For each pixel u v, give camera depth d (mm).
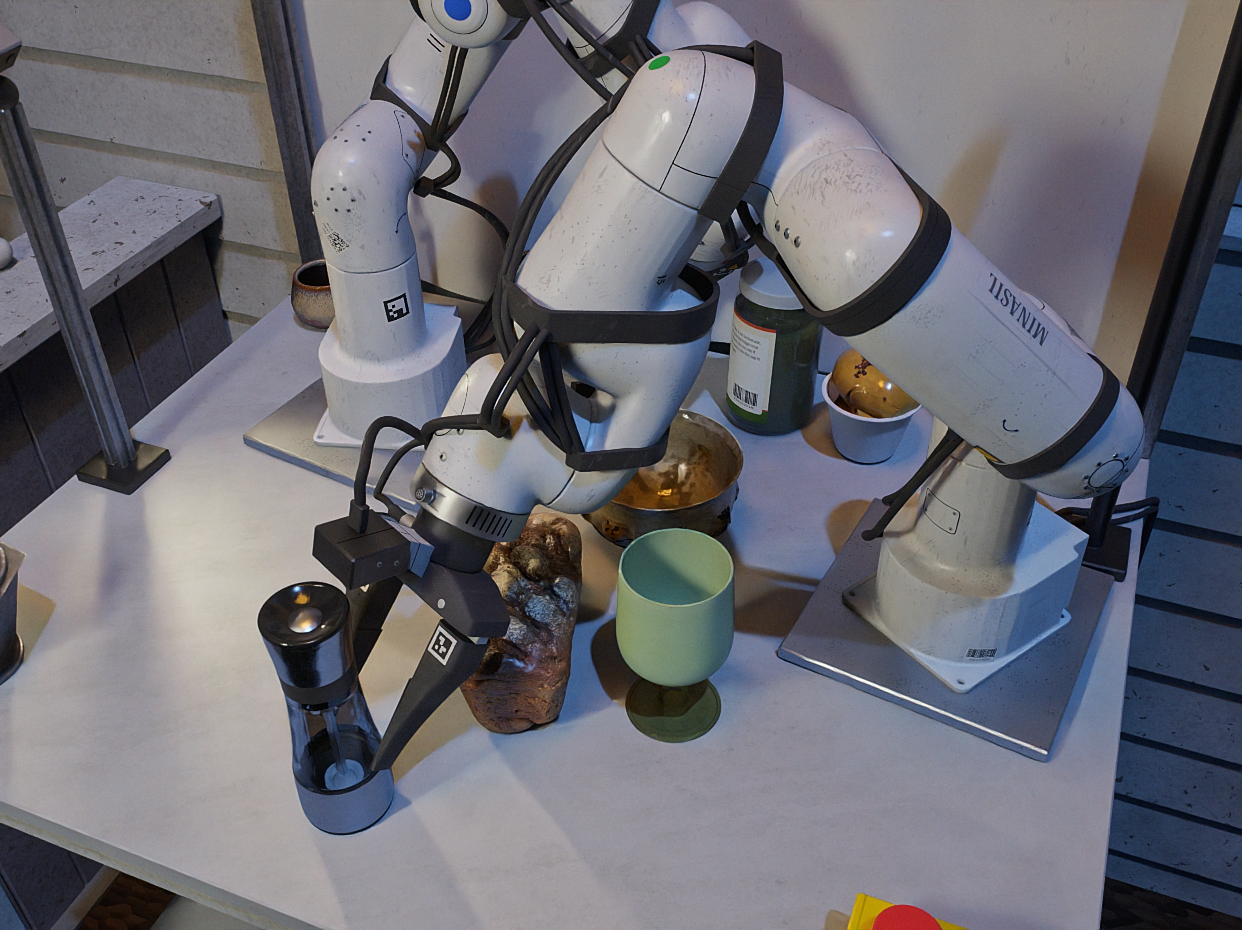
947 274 608
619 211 662
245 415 1204
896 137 1084
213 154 1538
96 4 1474
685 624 800
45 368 1416
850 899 782
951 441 807
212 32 1432
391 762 804
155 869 818
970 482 840
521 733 890
